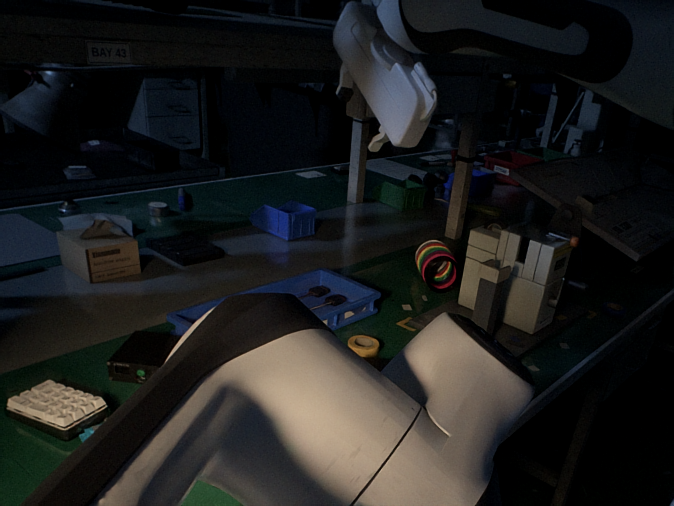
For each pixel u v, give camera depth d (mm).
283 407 282
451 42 650
